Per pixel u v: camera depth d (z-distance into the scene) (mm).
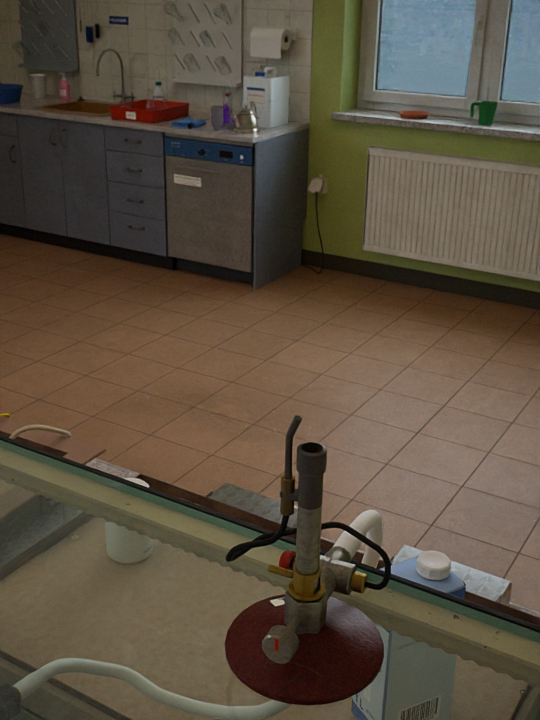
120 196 5566
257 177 5052
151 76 5899
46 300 5086
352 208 5473
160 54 5807
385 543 2988
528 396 4040
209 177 5182
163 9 5684
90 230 5788
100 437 3625
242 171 5055
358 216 5470
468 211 4972
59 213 5878
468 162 4880
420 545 2981
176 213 5391
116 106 5473
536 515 3157
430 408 3913
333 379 4173
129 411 3840
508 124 4975
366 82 5369
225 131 5094
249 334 4666
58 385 4065
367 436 3670
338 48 5178
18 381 4097
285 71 5394
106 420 3761
